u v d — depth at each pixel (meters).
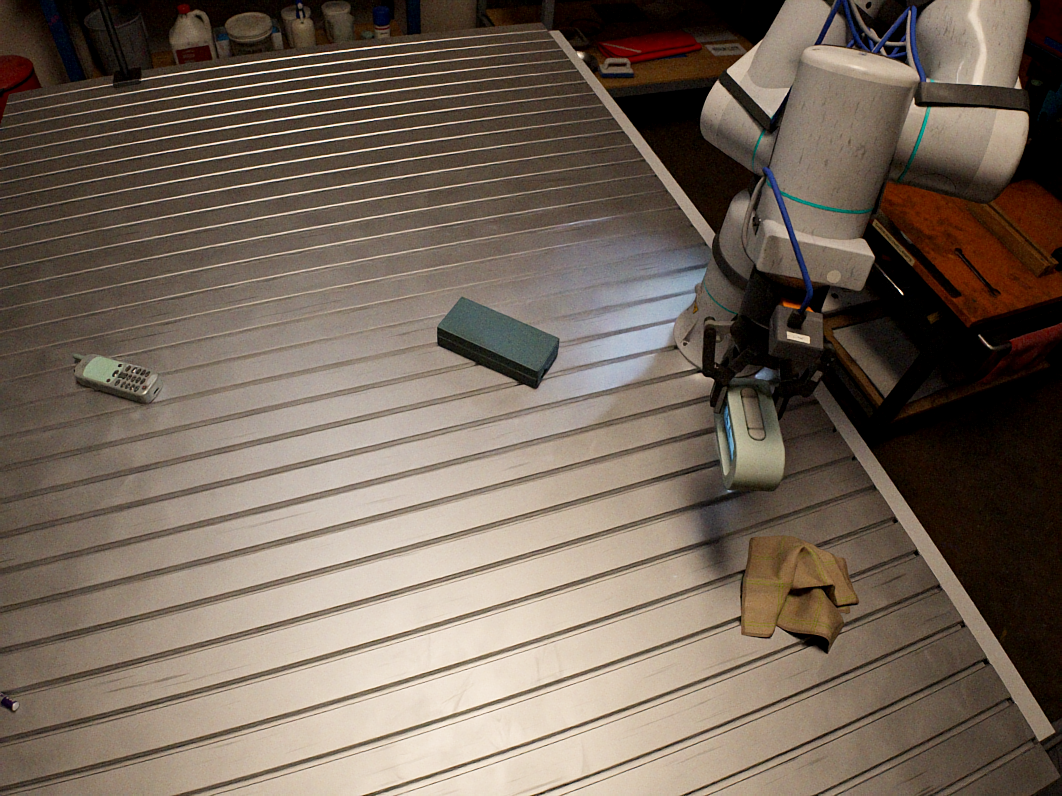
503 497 0.928
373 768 0.719
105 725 0.718
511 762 0.733
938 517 1.827
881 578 0.890
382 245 1.208
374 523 0.892
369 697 0.774
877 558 0.908
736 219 0.909
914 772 0.744
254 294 1.119
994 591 1.702
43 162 1.303
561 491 0.940
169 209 1.234
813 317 0.602
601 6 2.859
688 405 1.057
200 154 1.339
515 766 0.730
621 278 1.198
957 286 1.477
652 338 1.119
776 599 0.841
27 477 0.891
